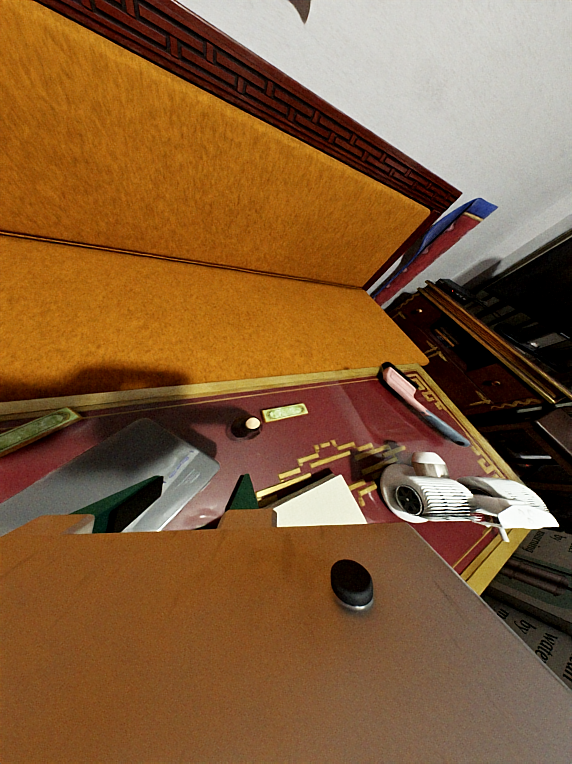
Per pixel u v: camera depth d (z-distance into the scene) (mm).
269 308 774
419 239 1057
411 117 601
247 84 436
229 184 579
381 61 492
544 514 209
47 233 588
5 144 425
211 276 782
